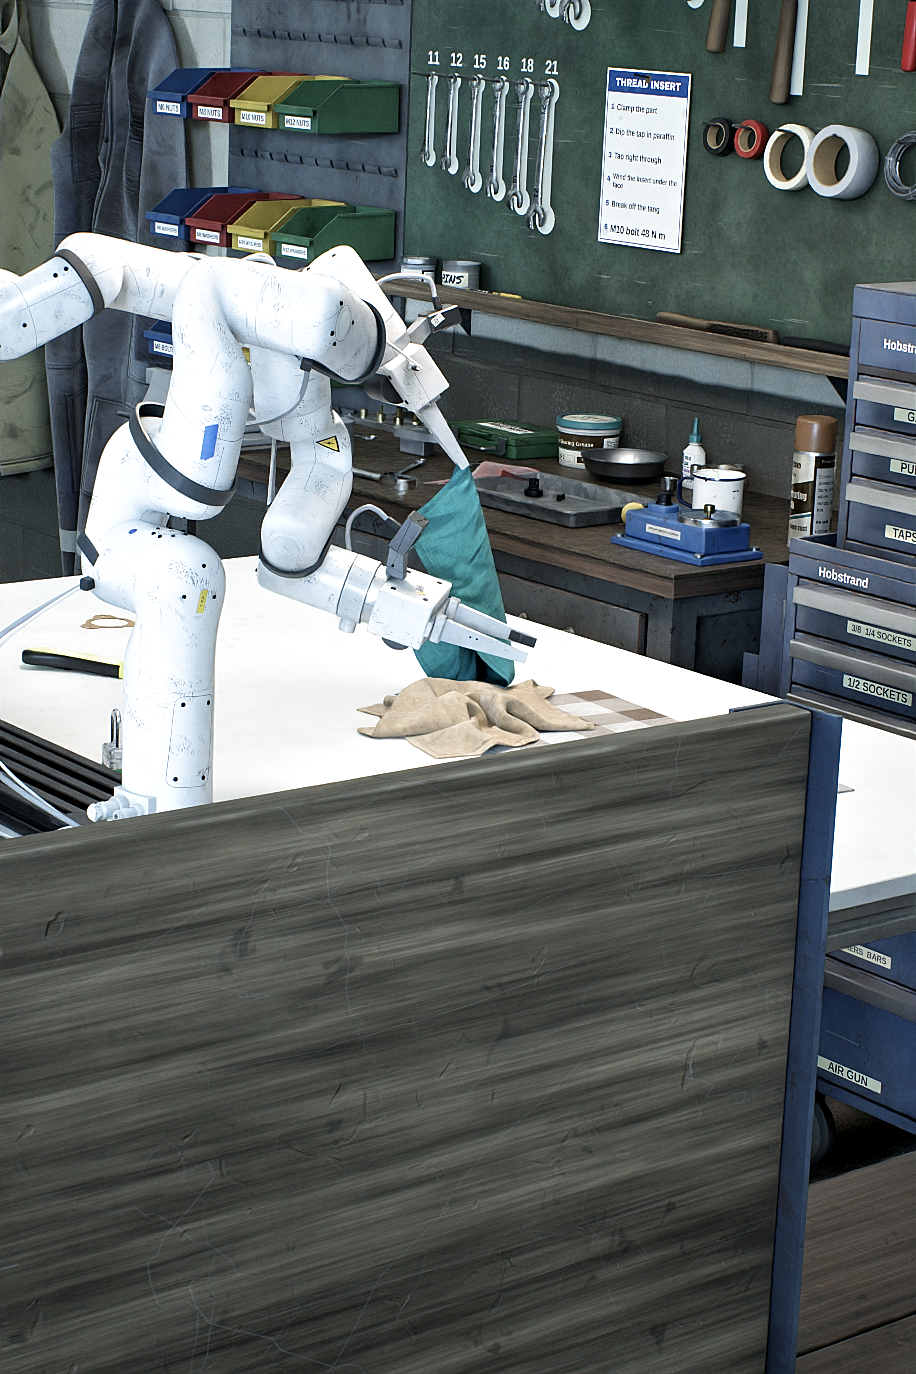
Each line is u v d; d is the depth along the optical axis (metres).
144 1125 0.928
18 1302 0.912
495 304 5.173
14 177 6.484
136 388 6.244
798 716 1.079
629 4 4.941
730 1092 1.100
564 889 1.022
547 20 5.111
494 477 4.750
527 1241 1.049
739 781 1.066
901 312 4.000
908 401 3.964
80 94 6.178
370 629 3.283
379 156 5.576
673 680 3.961
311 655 4.019
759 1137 1.116
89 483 6.355
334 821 0.950
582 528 4.511
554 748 1.016
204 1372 0.966
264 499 5.044
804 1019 1.109
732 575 4.269
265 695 3.792
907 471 4.025
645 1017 1.062
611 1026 1.052
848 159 4.588
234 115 5.622
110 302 3.509
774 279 4.749
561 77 5.101
